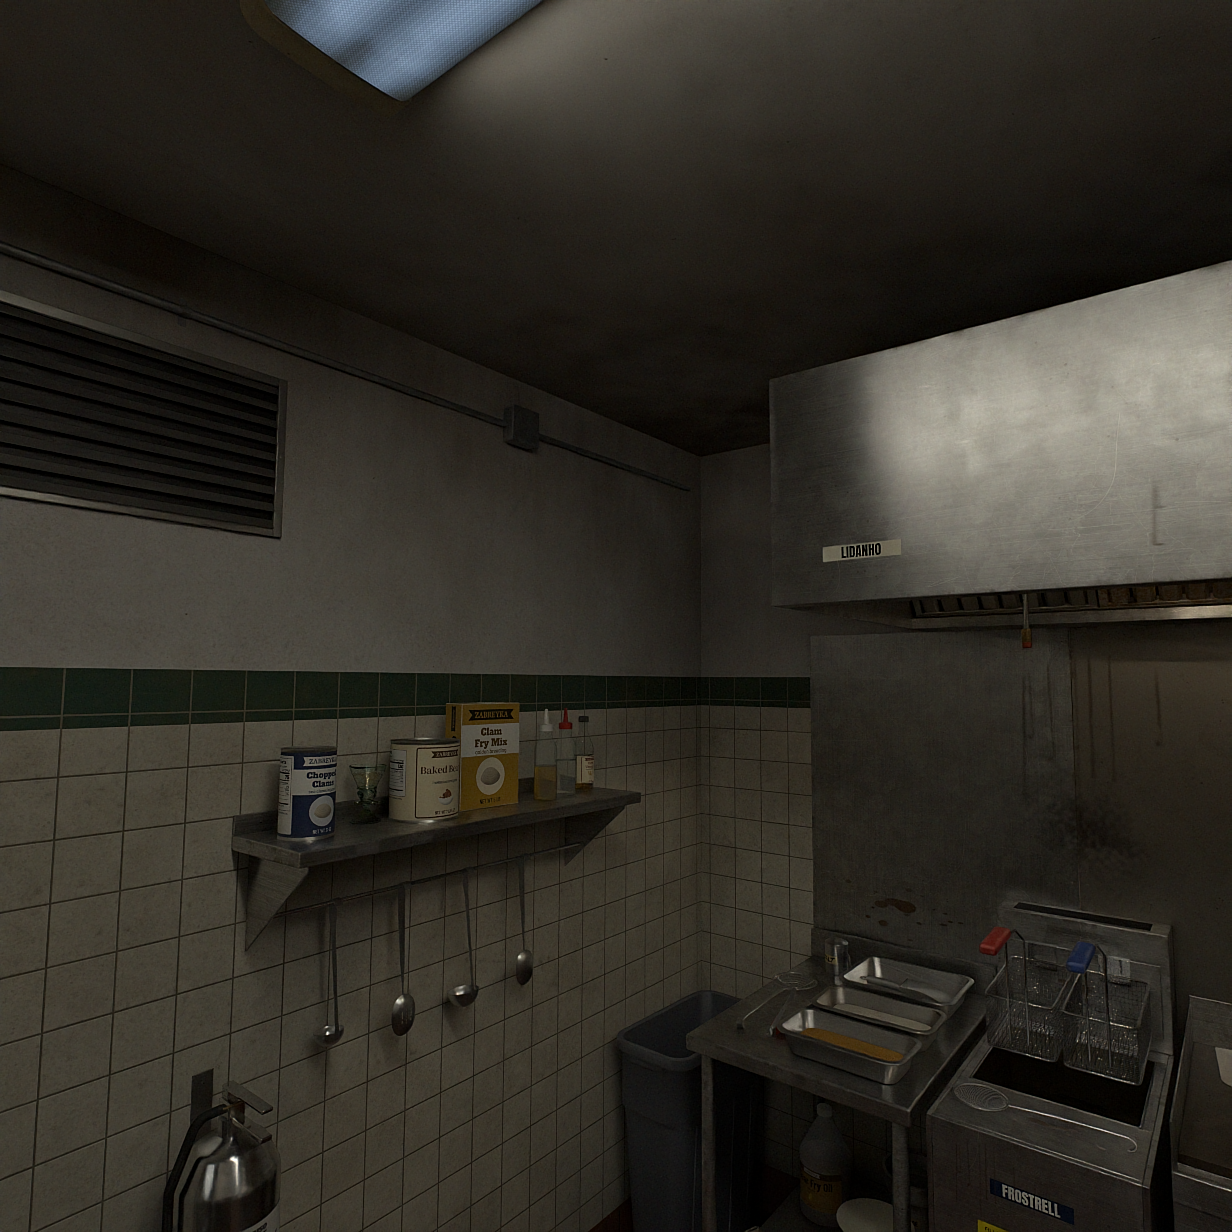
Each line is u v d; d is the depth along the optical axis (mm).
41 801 1354
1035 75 1141
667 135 1271
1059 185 1393
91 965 1401
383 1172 1842
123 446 1476
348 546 1845
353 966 1806
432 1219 1944
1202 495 1227
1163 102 1193
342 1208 1757
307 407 1779
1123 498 1292
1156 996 1958
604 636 2571
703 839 2961
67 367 1405
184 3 1028
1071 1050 1879
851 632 2655
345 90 1040
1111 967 2013
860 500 1572
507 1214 2134
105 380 1447
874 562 1545
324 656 1784
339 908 1785
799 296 1799
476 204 1458
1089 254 1616
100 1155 1399
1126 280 1719
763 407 2524
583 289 1773
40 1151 1331
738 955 2837
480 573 2163
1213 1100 1709
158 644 1512
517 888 2218
